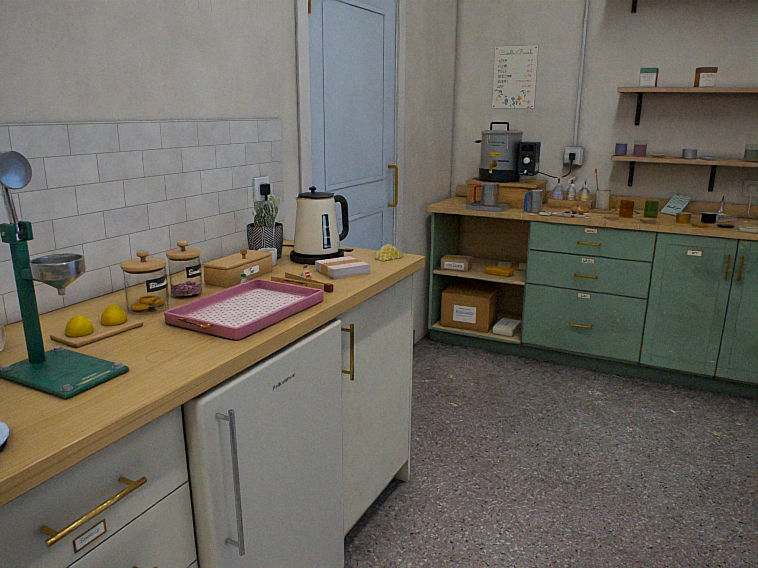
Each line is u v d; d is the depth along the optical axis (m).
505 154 3.425
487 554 1.947
